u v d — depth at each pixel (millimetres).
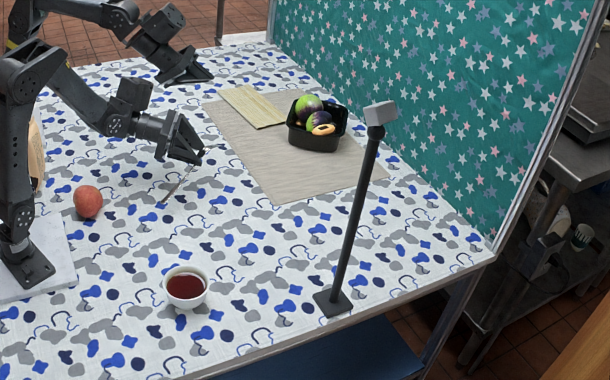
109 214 1115
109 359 837
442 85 1221
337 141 1379
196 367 854
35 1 1003
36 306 894
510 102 1050
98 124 977
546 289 1739
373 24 1394
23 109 796
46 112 1404
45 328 861
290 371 1405
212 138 1394
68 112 1416
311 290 1025
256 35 3153
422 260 1128
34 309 888
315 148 1383
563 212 1847
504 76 1046
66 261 971
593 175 1133
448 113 1227
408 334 1834
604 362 795
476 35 1084
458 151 1227
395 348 1507
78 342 852
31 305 893
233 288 1003
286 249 1105
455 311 1297
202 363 862
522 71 1000
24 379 773
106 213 1116
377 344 1512
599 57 1869
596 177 1149
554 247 1267
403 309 1925
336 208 1231
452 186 1274
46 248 988
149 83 1064
